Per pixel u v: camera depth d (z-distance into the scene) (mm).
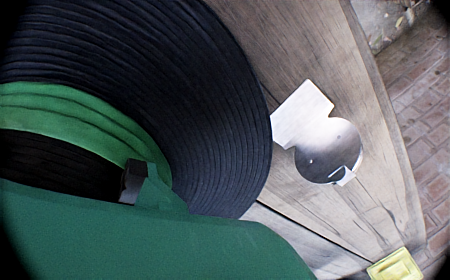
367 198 299
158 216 71
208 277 59
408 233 471
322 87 168
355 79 169
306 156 173
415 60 1079
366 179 266
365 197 296
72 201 58
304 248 365
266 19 130
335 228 340
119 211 64
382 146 230
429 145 851
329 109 176
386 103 192
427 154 841
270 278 69
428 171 807
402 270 515
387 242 468
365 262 534
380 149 233
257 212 261
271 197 247
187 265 59
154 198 98
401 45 1186
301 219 295
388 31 1196
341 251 422
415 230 474
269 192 241
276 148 200
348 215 320
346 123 158
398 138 228
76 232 50
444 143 807
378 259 554
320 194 264
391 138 225
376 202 315
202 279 57
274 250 83
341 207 298
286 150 204
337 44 148
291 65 152
